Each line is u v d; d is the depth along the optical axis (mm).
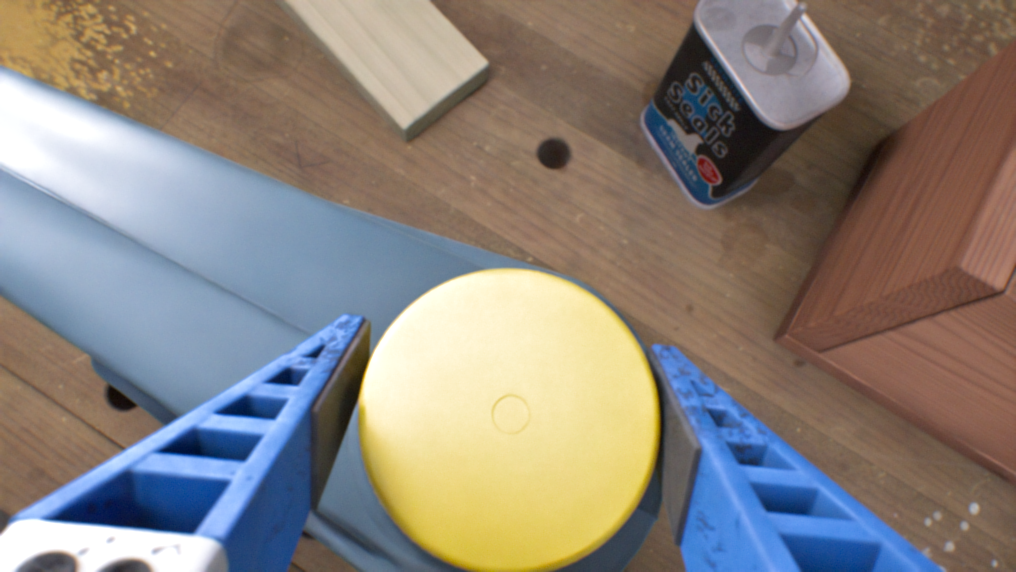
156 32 436
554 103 437
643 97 441
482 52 443
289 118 427
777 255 420
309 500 96
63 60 429
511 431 106
